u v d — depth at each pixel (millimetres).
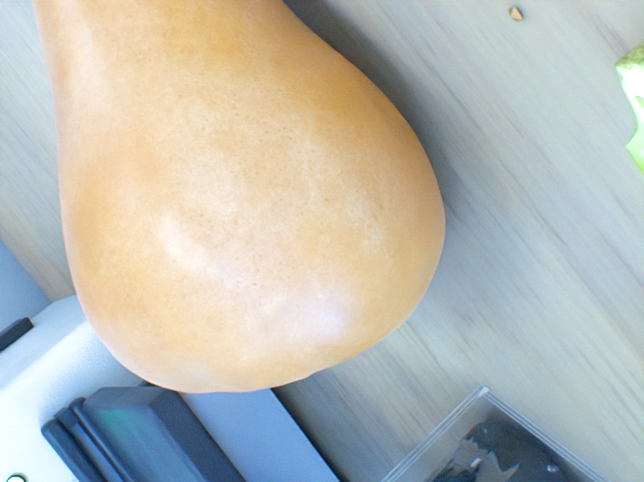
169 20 186
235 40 185
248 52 184
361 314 182
